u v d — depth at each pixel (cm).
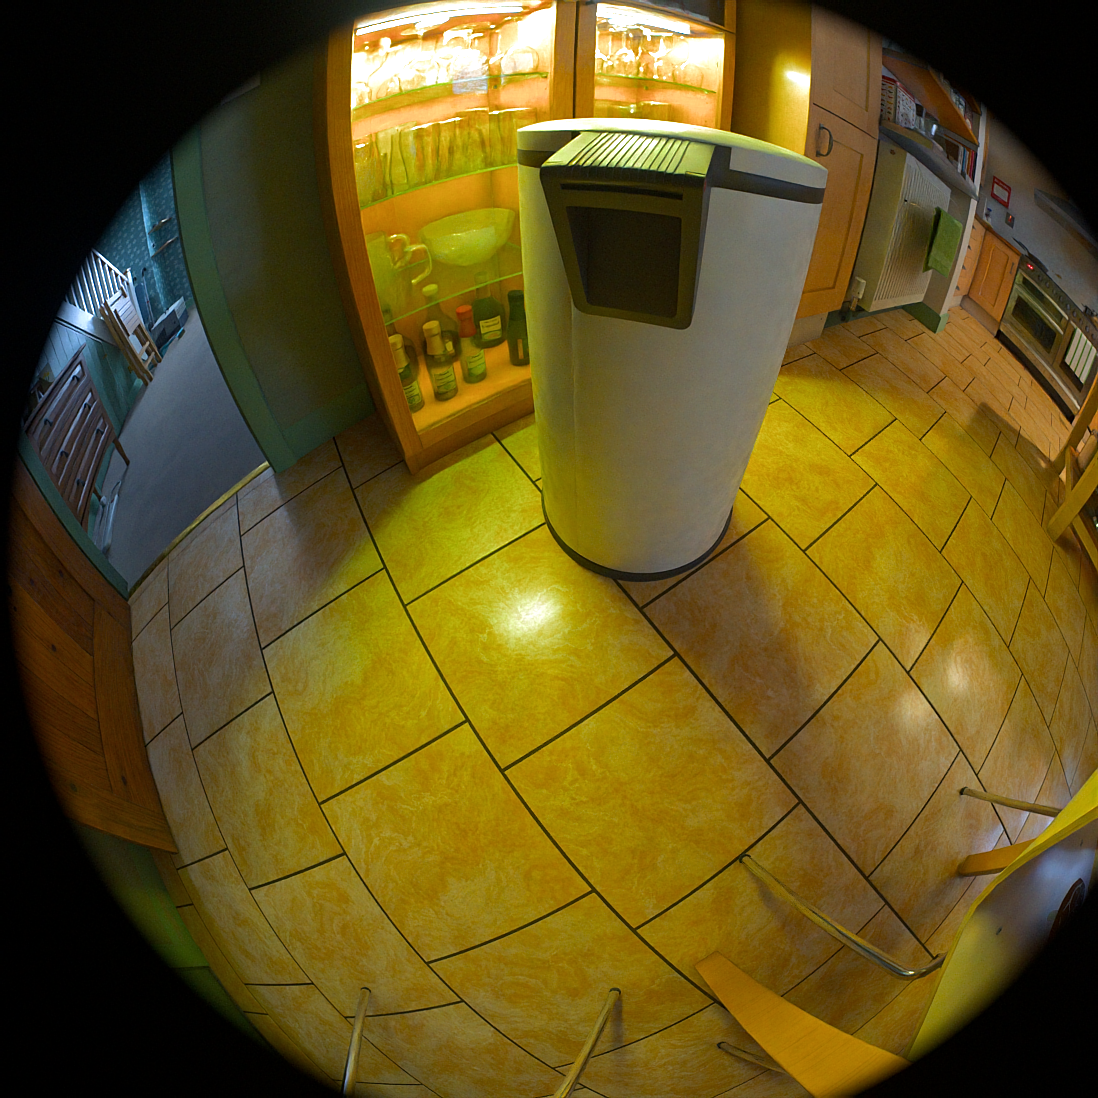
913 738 64.0
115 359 101.0
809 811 59.3
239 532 84.7
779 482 93.1
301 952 37.3
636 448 54.7
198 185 20.7
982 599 78.7
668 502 63.0
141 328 122.8
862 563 83.2
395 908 48.7
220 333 55.8
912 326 150.8
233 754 58.1
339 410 95.3
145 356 154.4
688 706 69.3
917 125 51.3
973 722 63.7
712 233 30.6
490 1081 24.7
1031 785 51.3
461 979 42.3
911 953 36.9
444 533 84.8
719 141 22.2
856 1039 8.4
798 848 55.9
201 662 66.9
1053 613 75.6
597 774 63.6
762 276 35.1
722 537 84.4
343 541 83.5
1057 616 75.0
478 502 88.6
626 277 34.2
